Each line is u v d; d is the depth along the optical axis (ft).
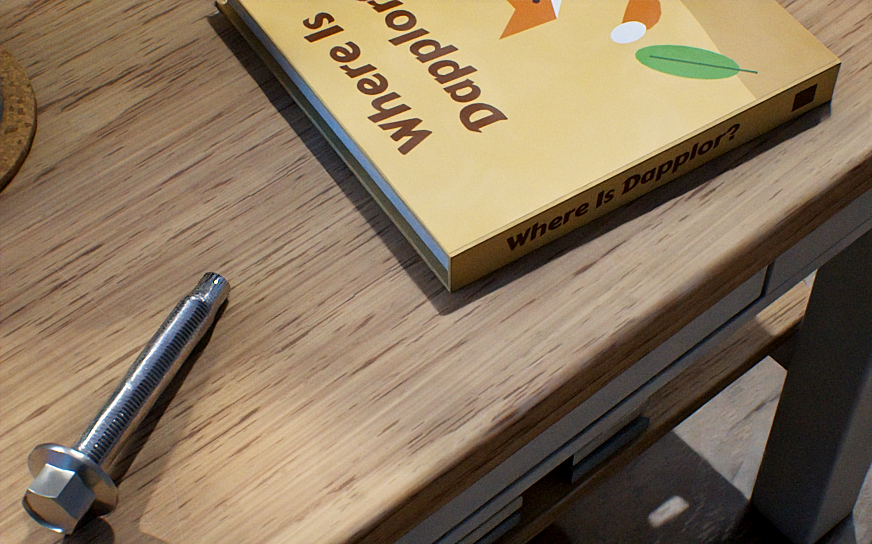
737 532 3.093
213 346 1.664
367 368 1.648
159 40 1.914
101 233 1.748
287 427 1.608
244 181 1.790
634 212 1.766
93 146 1.819
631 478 3.161
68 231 1.749
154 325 1.679
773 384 3.287
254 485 1.570
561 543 3.079
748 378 3.295
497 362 1.653
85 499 1.497
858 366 2.606
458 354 1.658
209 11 1.942
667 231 1.751
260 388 1.634
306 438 1.601
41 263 1.724
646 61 1.814
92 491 1.504
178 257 1.729
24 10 1.943
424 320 1.683
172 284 1.709
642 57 1.817
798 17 1.938
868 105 1.857
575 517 3.111
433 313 1.688
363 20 1.850
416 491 1.574
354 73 1.802
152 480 1.573
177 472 1.578
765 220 1.760
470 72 1.803
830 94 1.851
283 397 1.628
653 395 2.650
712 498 3.136
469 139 1.747
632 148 1.740
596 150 1.738
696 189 1.785
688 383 2.663
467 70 1.805
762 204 1.773
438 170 1.721
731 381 2.703
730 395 3.271
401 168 1.723
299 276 1.715
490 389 1.634
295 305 1.694
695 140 1.758
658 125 1.759
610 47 1.826
